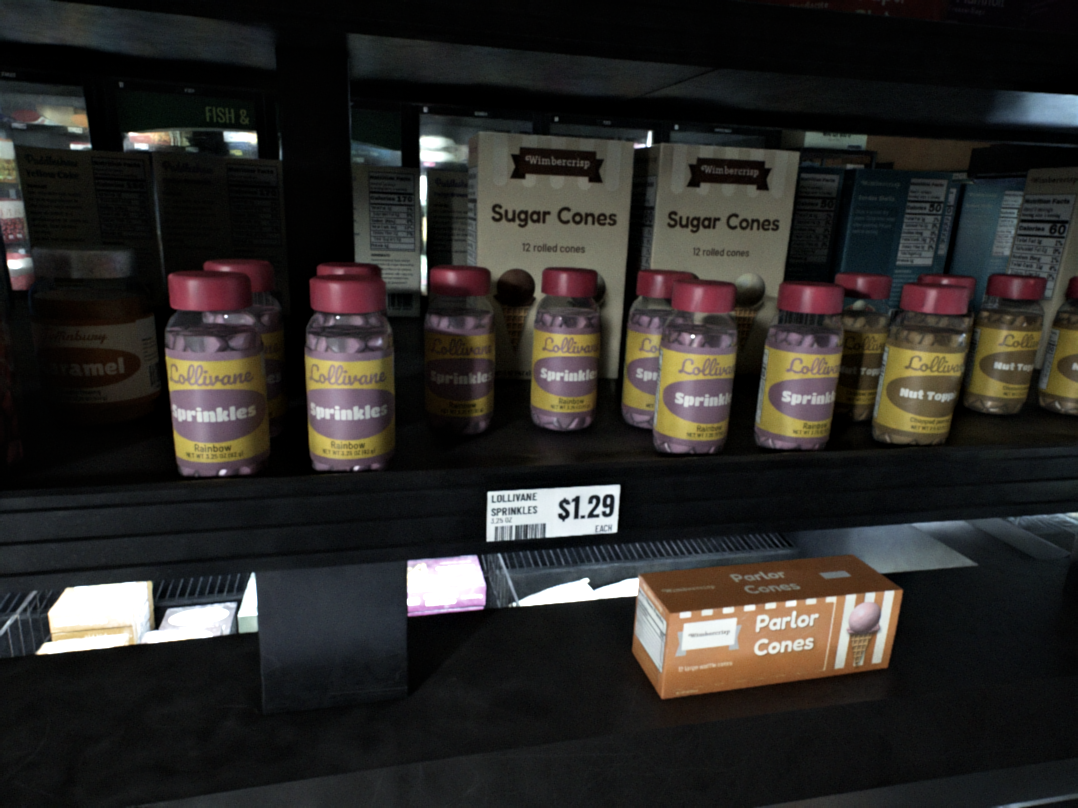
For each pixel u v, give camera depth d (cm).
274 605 73.4
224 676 82.6
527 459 44.5
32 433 45.6
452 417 47.0
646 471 41.4
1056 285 75.7
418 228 92.5
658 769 75.4
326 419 38.2
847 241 87.4
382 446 39.6
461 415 47.0
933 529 156.7
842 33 56.6
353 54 64.4
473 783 71.3
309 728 75.2
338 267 43.8
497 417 52.9
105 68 75.1
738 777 76.8
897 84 68.6
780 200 65.2
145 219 91.2
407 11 49.0
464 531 39.4
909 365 47.3
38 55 73.6
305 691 76.8
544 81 73.9
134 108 384.4
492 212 59.6
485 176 58.8
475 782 71.4
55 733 73.6
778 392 45.7
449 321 45.4
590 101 86.8
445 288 45.4
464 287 45.2
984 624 100.0
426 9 49.2
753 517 43.7
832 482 44.5
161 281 93.6
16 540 34.3
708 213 64.0
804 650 84.9
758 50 55.2
